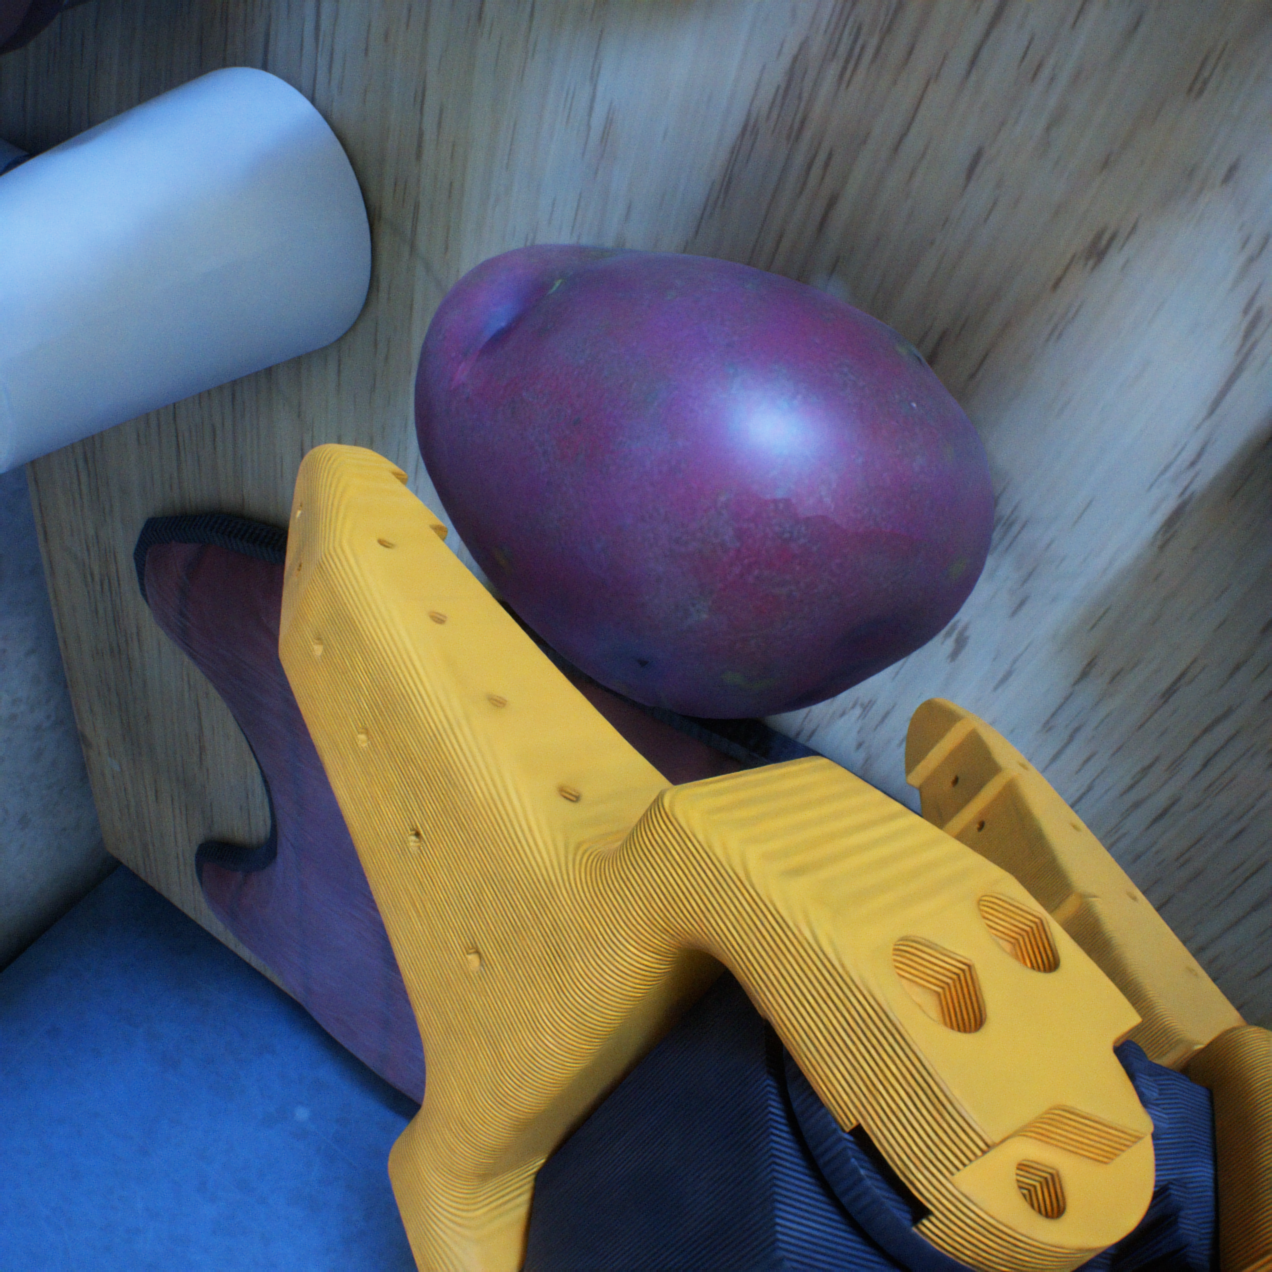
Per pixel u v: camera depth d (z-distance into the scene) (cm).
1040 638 18.7
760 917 5.1
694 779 23.5
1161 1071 6.9
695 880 5.4
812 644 13.4
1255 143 12.5
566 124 17.7
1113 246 14.5
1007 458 17.1
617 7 16.1
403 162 19.9
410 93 18.9
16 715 45.9
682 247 17.9
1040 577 18.0
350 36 18.8
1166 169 13.4
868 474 12.5
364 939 36.6
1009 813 11.5
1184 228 13.8
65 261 16.4
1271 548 15.6
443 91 18.5
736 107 16.1
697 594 12.8
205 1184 47.7
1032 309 15.6
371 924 35.5
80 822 55.3
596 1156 6.7
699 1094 5.9
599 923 6.0
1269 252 13.3
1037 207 14.7
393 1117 52.1
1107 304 15.0
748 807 5.8
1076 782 20.0
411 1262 47.8
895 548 12.8
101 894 55.6
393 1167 7.4
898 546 12.9
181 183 17.9
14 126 25.2
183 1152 48.3
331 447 10.1
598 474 12.8
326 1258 47.0
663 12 15.8
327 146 19.9
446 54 18.1
